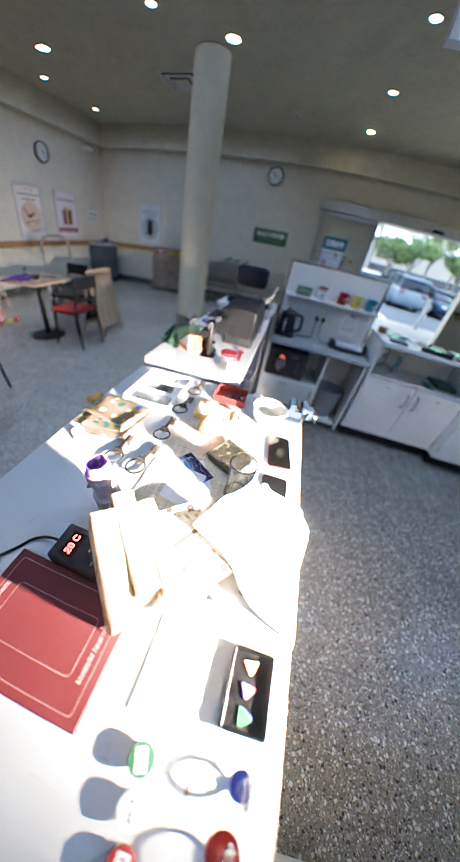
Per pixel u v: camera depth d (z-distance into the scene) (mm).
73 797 248
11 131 3559
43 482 599
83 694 321
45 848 212
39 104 3668
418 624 1192
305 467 2021
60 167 4597
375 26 1758
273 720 334
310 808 688
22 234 4381
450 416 2046
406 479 2076
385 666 1038
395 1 1498
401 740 839
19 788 244
